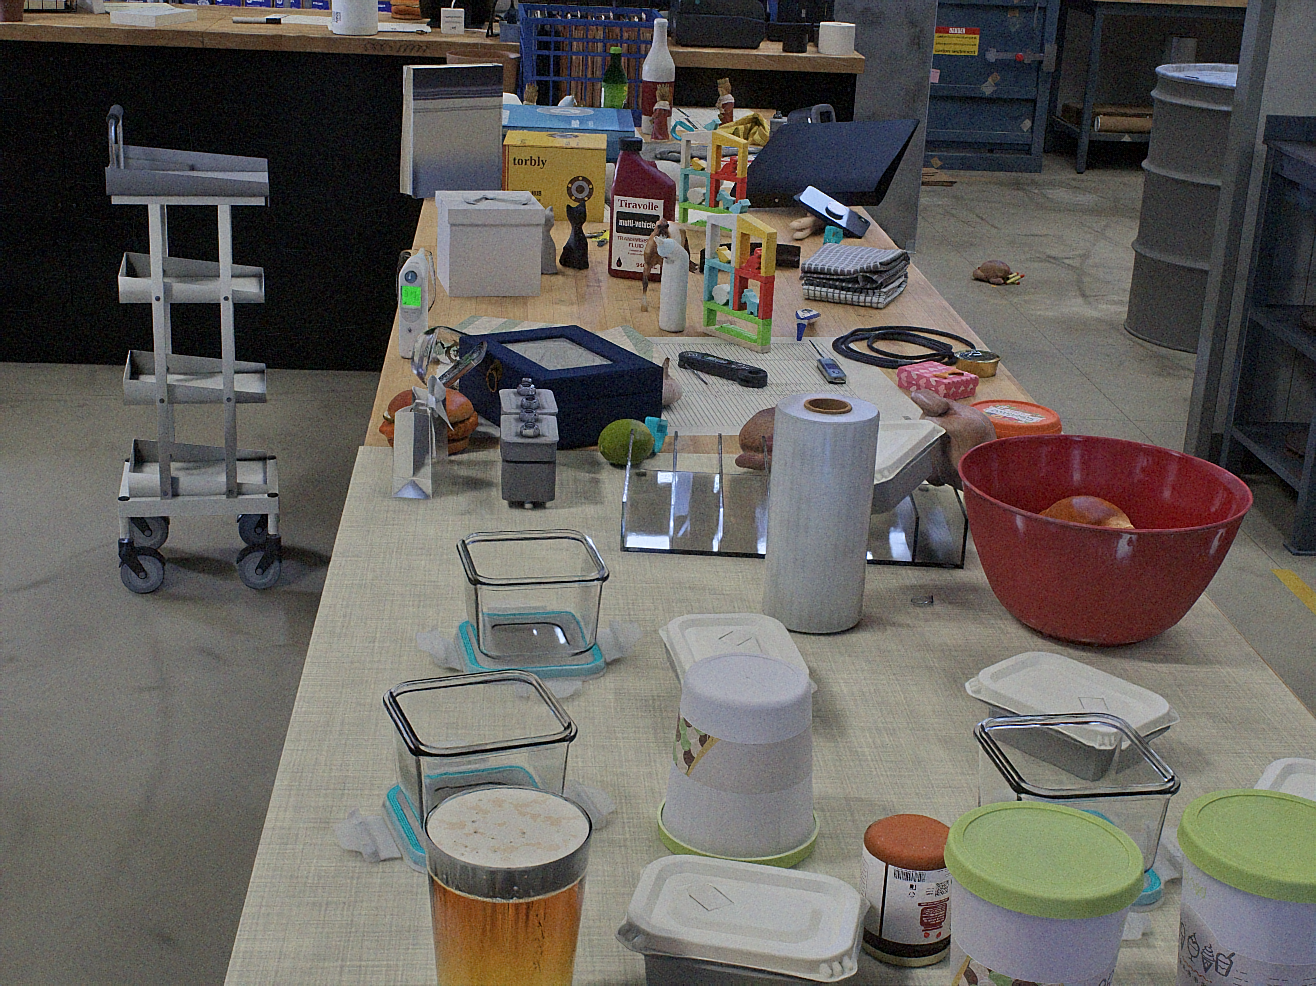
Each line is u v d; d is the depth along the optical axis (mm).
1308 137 4651
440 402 2199
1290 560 4384
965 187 8910
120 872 2871
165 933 2722
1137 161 9900
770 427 2274
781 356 2815
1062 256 7515
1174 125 6050
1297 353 4880
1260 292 4727
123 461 4656
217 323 5424
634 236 3217
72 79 5174
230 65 5191
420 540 2029
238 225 5337
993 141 9341
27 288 5353
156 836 2976
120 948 2681
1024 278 7101
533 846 1147
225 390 3783
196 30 5114
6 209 5276
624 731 1624
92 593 3874
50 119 5204
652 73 4718
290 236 5357
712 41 5293
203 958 2668
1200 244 6053
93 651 3611
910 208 7394
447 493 2174
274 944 1295
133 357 3965
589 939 1319
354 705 1647
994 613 1912
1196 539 1747
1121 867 1185
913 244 7444
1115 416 5430
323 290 5415
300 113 5247
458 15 5318
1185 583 1779
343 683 1687
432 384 2198
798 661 1644
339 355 5481
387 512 2105
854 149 3882
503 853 1138
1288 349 4874
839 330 2980
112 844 2947
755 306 2820
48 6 5341
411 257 2684
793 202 3827
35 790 3096
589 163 3659
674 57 5220
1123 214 8443
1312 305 4787
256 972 1263
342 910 1339
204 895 2822
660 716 1655
